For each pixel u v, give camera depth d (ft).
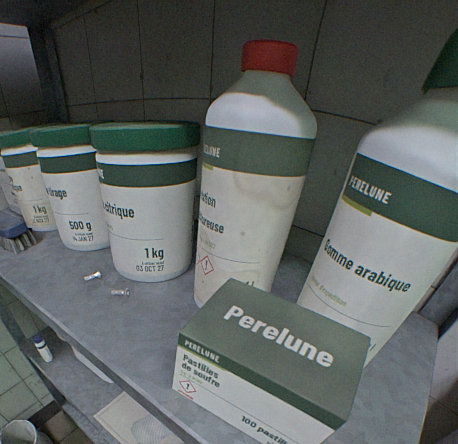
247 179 0.539
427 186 0.313
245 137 0.472
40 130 0.818
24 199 1.282
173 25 0.829
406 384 0.736
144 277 1.034
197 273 0.857
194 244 1.286
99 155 0.738
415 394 0.712
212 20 0.741
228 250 0.697
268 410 0.525
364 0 0.506
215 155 0.542
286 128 0.443
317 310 0.629
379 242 0.428
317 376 0.466
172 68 0.990
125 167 0.710
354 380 0.459
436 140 0.275
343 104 0.707
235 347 0.516
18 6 0.908
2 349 2.684
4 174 1.440
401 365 0.786
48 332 2.722
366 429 0.645
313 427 0.470
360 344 0.519
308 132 0.460
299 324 0.556
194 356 0.571
